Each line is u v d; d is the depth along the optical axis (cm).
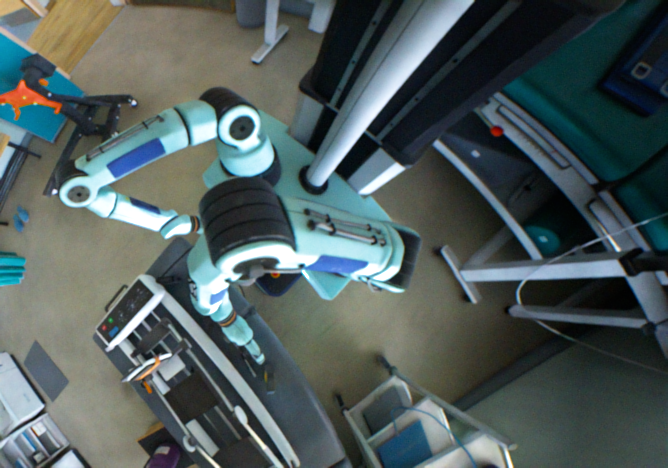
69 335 207.7
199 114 27.6
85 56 112.5
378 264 15.6
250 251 17.6
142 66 95.8
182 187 120.7
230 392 80.4
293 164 34.1
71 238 180.6
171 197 126.9
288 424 67.3
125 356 105.7
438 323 37.5
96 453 227.4
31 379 260.8
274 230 15.5
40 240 201.5
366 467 66.8
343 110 10.1
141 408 180.9
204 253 26.0
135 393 180.9
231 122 26.3
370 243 14.2
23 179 196.2
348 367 83.9
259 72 57.4
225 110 24.7
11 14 104.0
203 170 109.4
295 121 25.7
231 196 17.2
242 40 49.5
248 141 30.1
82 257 179.1
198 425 88.1
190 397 78.1
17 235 218.9
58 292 203.2
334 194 30.0
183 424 78.5
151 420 177.8
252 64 56.5
